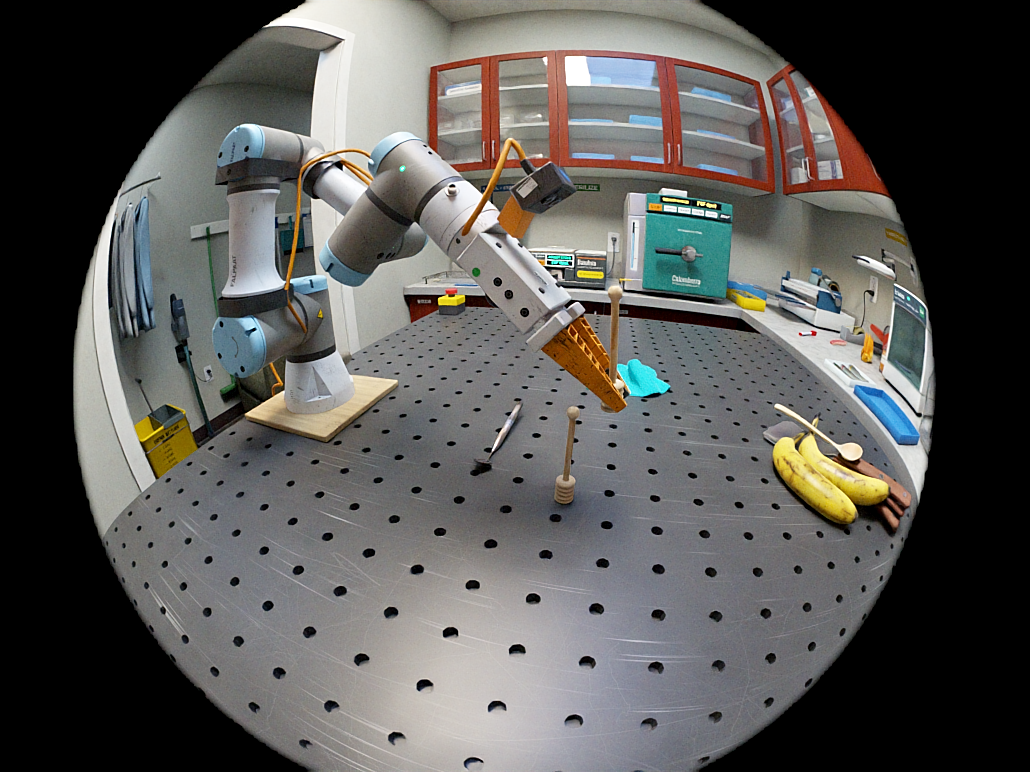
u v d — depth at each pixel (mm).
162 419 1591
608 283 1778
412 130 1529
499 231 308
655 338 923
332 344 546
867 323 943
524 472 421
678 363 750
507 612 250
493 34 1517
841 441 421
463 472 422
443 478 411
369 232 316
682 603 241
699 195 1665
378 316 1571
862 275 955
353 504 366
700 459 426
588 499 374
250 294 357
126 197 892
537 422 529
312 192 411
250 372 381
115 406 458
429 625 237
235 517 320
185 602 195
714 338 941
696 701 154
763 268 1701
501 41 1534
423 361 771
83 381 325
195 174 1514
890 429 386
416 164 285
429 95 1584
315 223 1207
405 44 1218
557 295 307
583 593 264
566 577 281
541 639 226
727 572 261
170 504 312
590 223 1920
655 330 998
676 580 264
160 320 1577
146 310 1171
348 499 370
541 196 259
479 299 1686
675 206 1260
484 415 550
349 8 729
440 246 310
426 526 339
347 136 1116
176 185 1382
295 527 322
